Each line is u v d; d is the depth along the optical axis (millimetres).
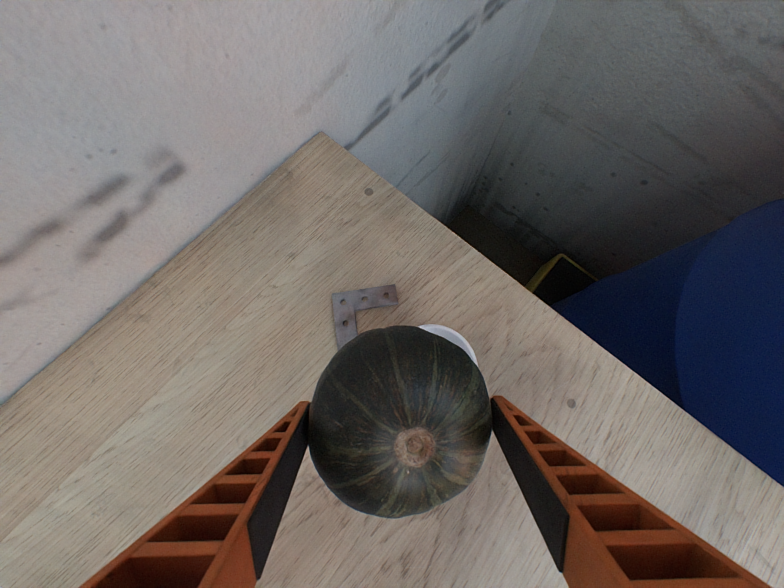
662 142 663
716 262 391
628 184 782
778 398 283
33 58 152
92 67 170
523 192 1050
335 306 274
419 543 229
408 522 232
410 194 695
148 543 66
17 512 234
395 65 363
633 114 661
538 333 271
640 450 245
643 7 534
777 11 445
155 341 270
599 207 890
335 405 99
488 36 490
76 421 252
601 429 250
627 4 544
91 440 248
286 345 269
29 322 234
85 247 230
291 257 291
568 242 1080
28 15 142
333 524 232
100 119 187
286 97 278
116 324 274
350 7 267
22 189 181
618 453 245
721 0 472
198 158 252
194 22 191
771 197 606
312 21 249
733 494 237
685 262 449
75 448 246
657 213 786
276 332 272
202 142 245
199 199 278
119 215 233
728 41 497
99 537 230
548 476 81
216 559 62
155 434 249
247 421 252
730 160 607
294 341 269
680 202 728
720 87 542
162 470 242
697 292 391
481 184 1168
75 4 151
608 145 744
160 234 271
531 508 89
